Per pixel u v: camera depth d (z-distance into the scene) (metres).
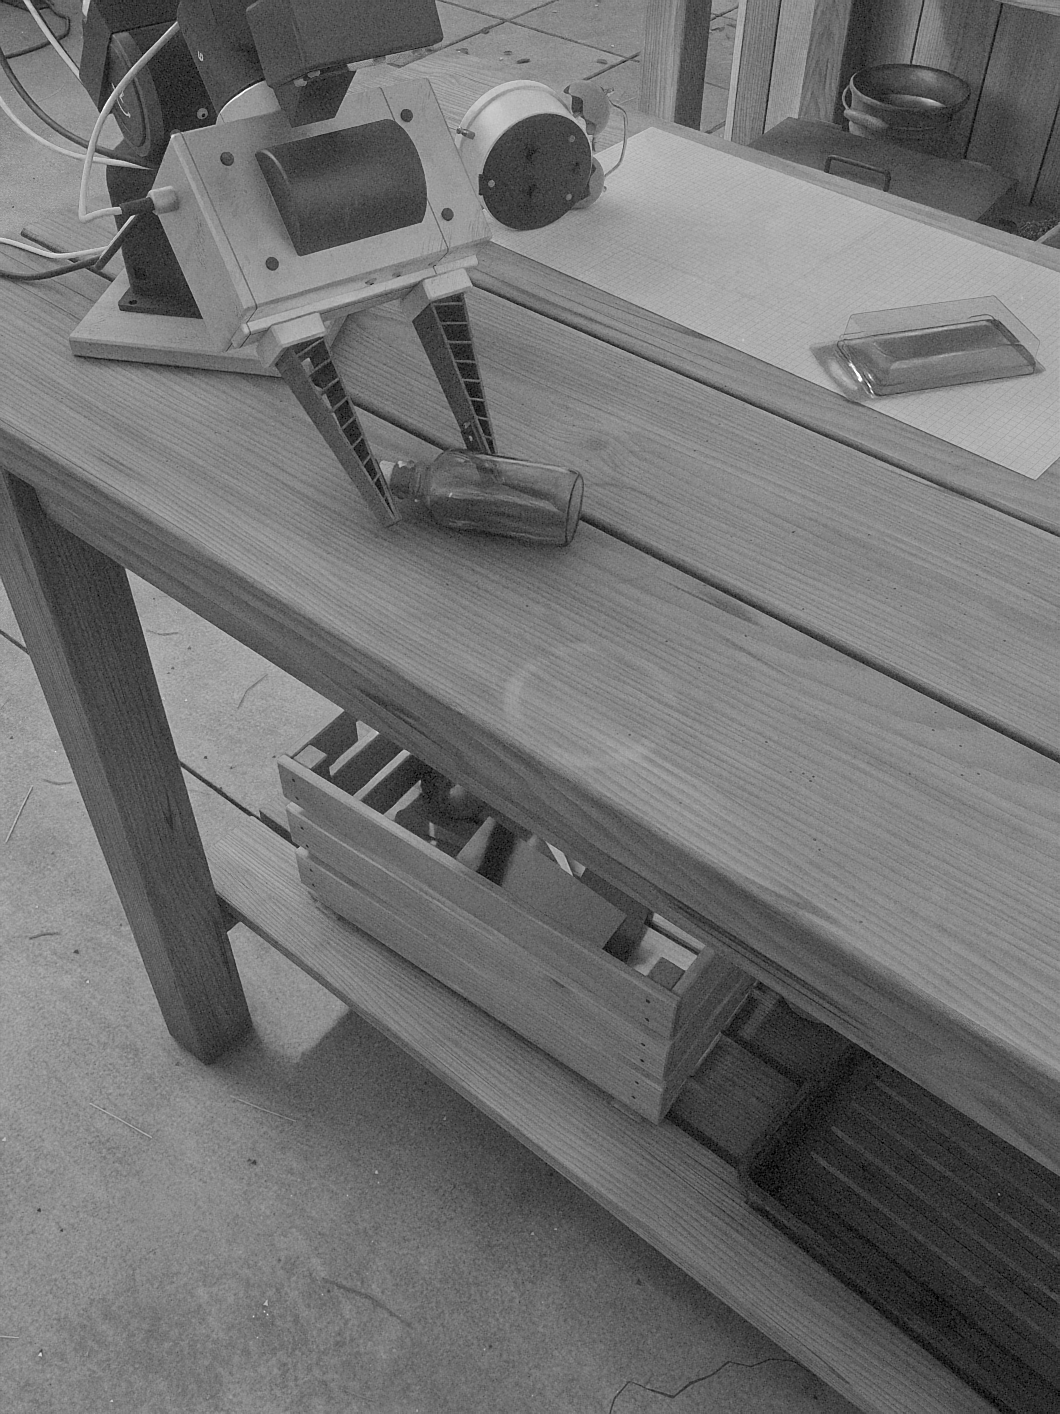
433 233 0.641
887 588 0.638
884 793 0.548
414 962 1.203
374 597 0.629
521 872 1.237
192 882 1.198
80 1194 1.281
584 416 0.738
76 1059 1.382
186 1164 1.304
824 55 2.343
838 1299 1.008
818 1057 1.150
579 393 0.754
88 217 0.600
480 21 3.506
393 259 0.631
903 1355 0.980
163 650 1.813
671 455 0.713
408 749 0.724
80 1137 1.322
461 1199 1.282
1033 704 0.585
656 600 0.630
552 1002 1.070
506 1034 1.162
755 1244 1.036
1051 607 0.630
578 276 0.847
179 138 0.591
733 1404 1.158
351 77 0.596
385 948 1.222
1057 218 2.205
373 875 1.133
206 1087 1.361
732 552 0.656
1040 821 0.538
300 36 0.528
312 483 0.691
